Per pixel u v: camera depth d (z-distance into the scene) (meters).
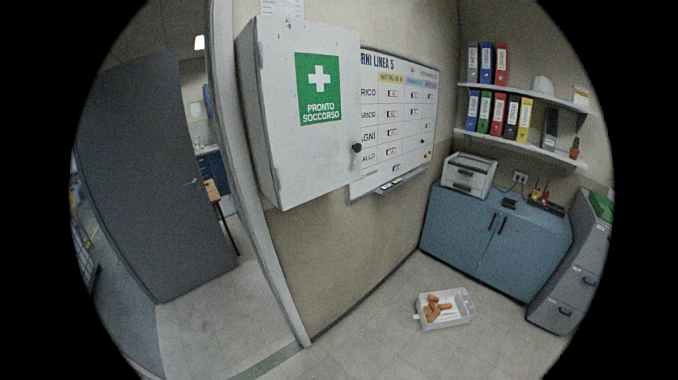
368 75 0.718
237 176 0.519
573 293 0.639
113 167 0.805
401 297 1.463
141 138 0.922
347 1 0.536
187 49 1.951
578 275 0.617
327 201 0.815
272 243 0.674
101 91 0.565
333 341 1.166
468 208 1.347
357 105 0.530
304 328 1.028
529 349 0.773
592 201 0.655
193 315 1.242
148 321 1.050
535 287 1.000
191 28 1.391
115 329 0.794
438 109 1.276
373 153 0.900
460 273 1.600
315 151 0.488
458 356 0.943
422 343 1.089
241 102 0.465
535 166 1.154
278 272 0.735
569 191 0.946
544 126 0.911
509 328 1.001
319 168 0.515
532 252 1.002
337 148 0.534
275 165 0.426
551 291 0.797
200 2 0.970
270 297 1.500
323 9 0.498
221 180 3.099
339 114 0.498
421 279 1.605
